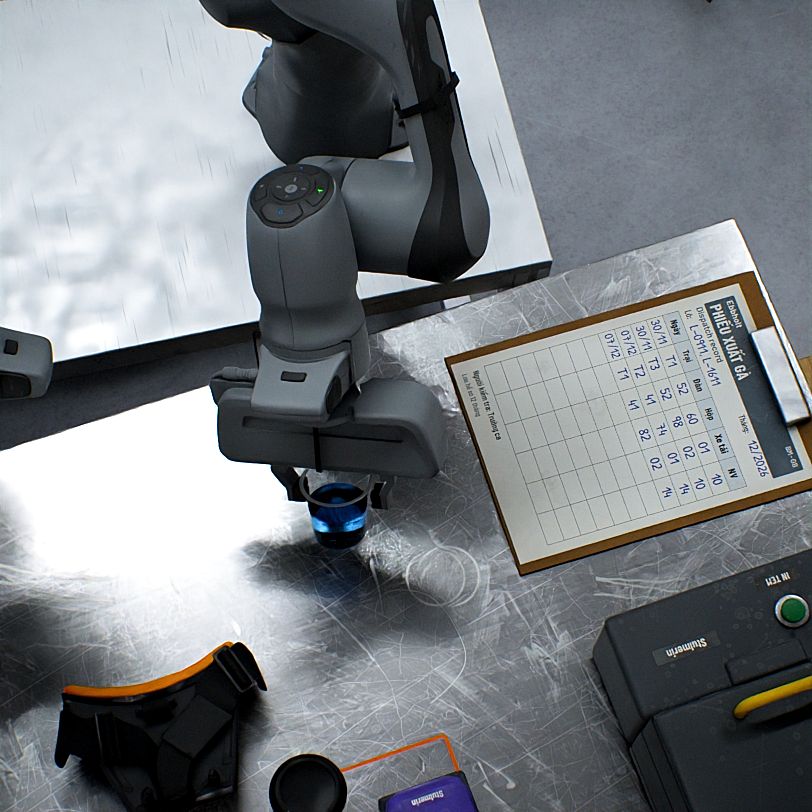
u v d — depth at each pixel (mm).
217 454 2144
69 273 2354
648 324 2202
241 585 2100
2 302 2340
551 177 3212
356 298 1863
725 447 2160
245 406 1934
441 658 2083
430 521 2128
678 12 3312
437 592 2104
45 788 2029
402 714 2063
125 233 2372
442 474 2145
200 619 2088
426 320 2199
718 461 2155
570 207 3197
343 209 1813
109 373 3086
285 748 2049
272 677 2071
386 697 2068
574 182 3211
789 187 3219
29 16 2458
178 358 3097
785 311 3152
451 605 2100
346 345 1856
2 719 2049
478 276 2370
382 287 2361
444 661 2082
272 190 1807
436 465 1916
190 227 2377
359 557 2113
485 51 2462
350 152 2376
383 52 1794
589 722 2066
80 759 2039
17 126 2411
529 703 2071
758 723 1907
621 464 2151
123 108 2423
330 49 2180
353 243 1837
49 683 2062
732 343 2198
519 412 2165
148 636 2080
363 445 1925
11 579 2095
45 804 2024
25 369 1738
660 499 2140
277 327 1847
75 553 2106
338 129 2331
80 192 2387
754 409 2175
